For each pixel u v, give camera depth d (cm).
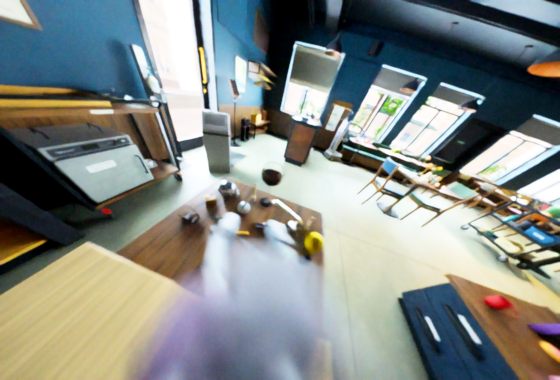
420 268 137.6
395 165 168.3
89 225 92.3
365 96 330.0
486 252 195.6
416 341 82.9
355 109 353.3
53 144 66.2
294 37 300.0
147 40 110.4
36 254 70.9
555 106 241.6
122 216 104.4
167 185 145.4
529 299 137.0
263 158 272.4
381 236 165.3
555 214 162.4
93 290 23.1
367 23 255.0
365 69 299.4
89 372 16.7
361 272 117.8
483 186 311.9
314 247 39.9
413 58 266.4
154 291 25.5
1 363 15.1
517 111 263.1
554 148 281.8
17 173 75.4
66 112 63.3
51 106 61.5
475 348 56.5
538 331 55.3
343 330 81.1
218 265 6.0
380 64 287.0
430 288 82.9
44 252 73.4
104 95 87.3
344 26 266.1
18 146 53.9
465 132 324.6
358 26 260.2
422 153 378.8
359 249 139.4
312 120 277.7
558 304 140.8
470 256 176.8
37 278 22.1
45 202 89.7
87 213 98.6
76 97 61.5
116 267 26.8
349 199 222.7
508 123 278.2
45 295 20.9
